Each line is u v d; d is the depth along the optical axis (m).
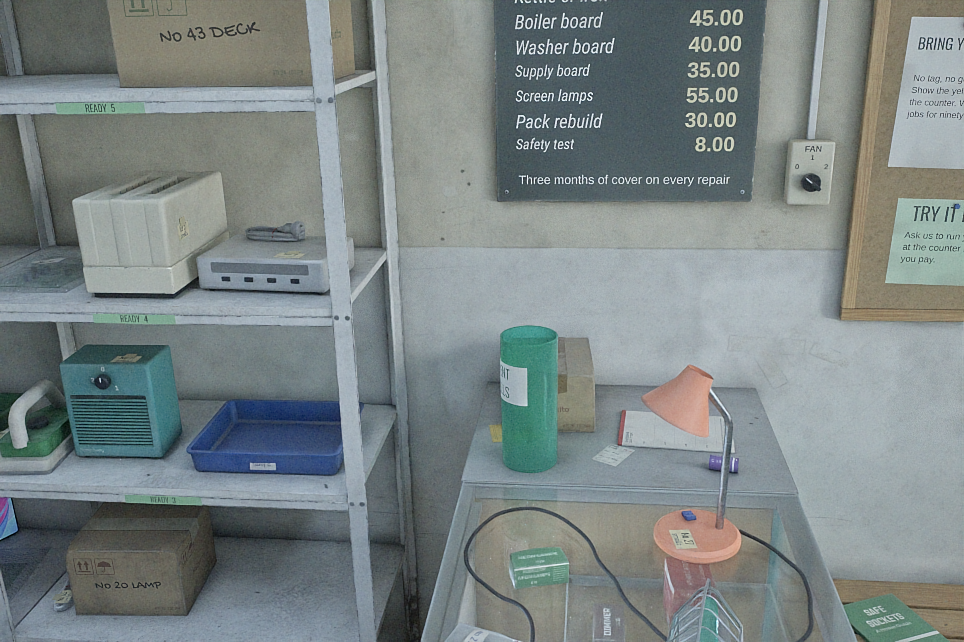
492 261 1.899
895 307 1.821
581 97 1.751
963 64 1.657
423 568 2.174
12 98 1.483
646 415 1.803
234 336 2.023
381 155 1.816
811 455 1.967
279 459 1.725
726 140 1.748
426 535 2.142
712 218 1.819
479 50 1.760
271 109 1.441
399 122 1.824
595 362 1.950
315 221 1.913
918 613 1.916
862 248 1.789
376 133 1.829
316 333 1.999
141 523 1.962
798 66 1.707
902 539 2.010
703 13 1.677
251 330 2.013
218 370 2.056
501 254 1.892
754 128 1.735
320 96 1.423
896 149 1.719
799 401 1.929
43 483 1.731
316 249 1.652
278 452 1.720
